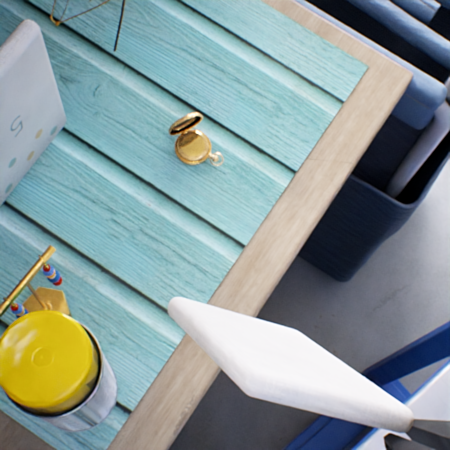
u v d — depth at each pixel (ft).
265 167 2.481
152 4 2.625
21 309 2.016
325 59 2.605
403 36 3.102
